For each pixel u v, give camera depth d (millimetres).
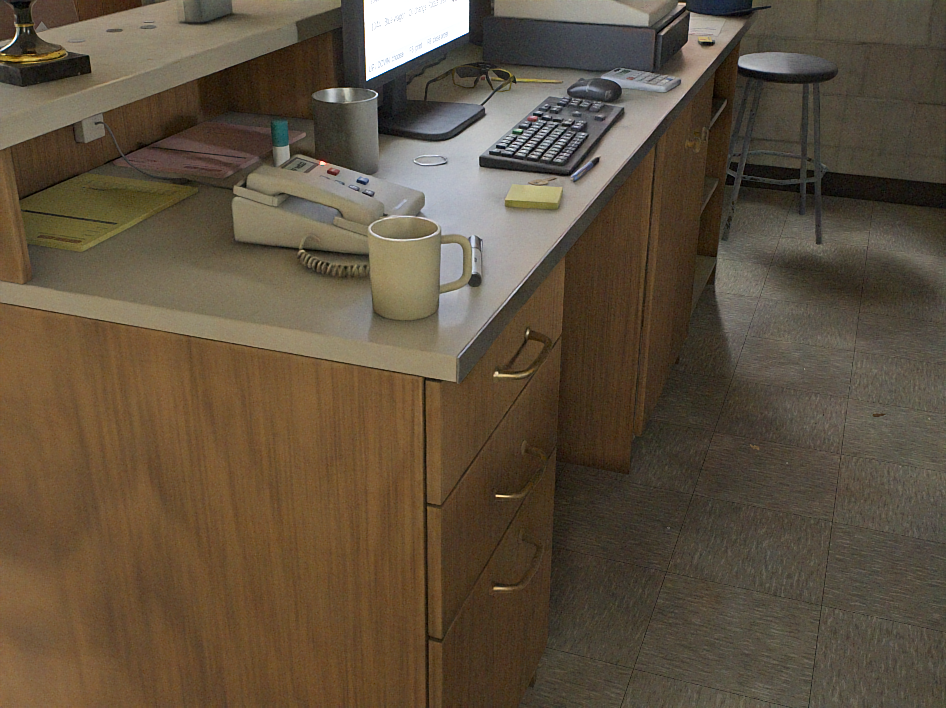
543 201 1597
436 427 1210
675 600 2192
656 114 2106
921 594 2216
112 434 1378
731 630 2113
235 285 1332
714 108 3291
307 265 1392
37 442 1430
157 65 1480
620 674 2003
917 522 2441
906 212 4350
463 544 1357
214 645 1471
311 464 1287
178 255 1420
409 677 1372
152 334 1291
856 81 4311
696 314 3447
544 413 1645
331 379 1228
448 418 1229
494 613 1550
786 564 2301
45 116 1291
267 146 1857
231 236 1485
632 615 2150
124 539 1448
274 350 1241
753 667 2022
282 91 2045
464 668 1448
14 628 1604
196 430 1328
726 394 2973
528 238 1487
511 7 2460
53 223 1504
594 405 2562
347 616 1366
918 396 2971
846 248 3983
